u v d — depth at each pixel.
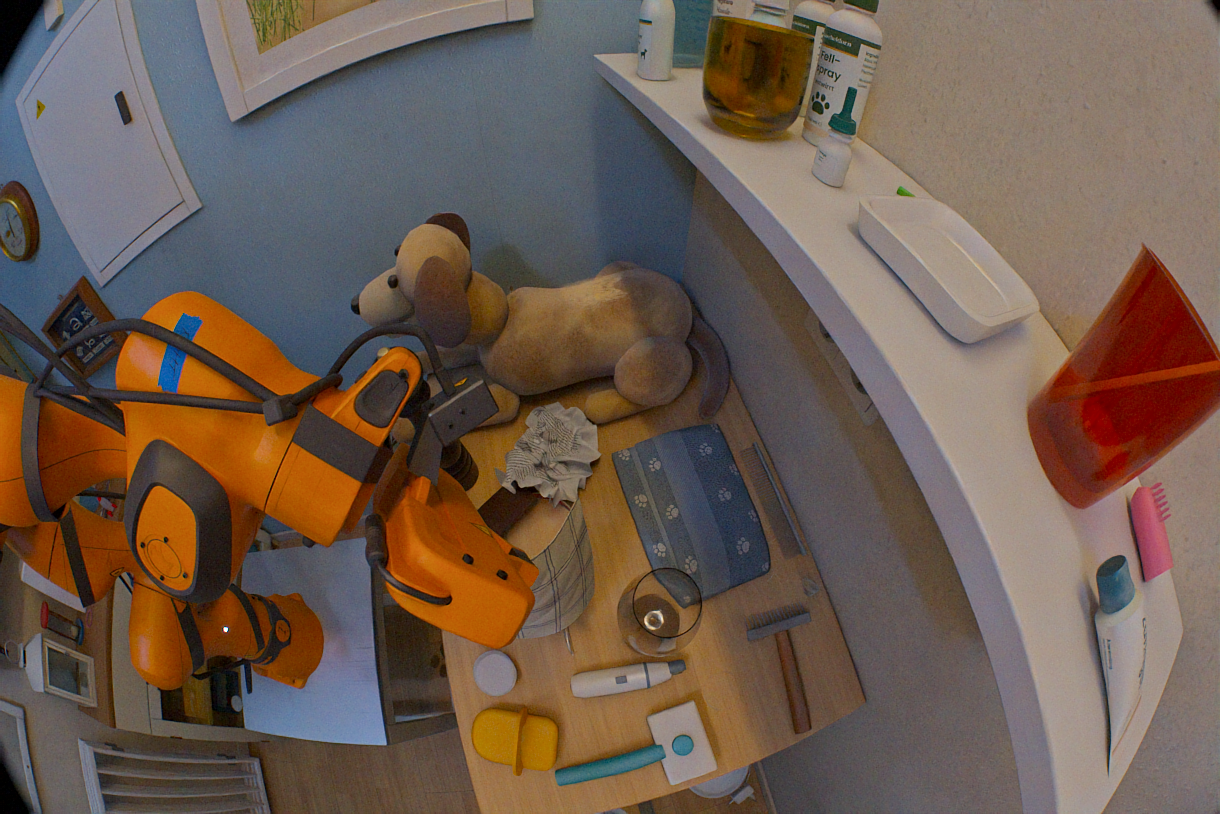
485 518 0.552
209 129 0.289
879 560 0.413
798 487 0.581
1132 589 0.062
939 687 0.307
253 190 0.406
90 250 0.238
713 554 0.530
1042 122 0.126
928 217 0.200
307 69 0.305
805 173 0.231
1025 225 0.173
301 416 0.173
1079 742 0.054
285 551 0.648
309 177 0.443
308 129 0.385
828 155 0.210
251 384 0.147
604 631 0.500
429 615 0.171
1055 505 0.108
